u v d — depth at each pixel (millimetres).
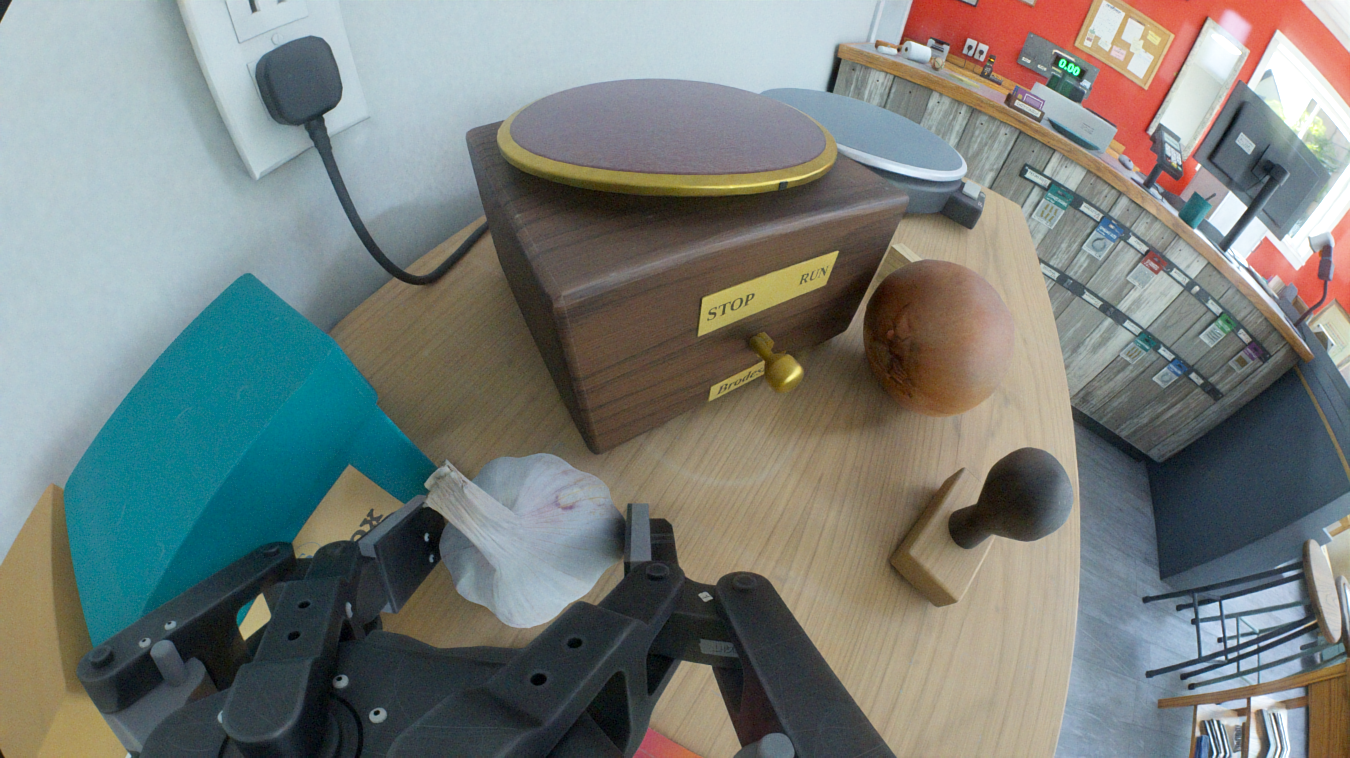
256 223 131
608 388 124
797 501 159
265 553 58
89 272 52
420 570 96
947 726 106
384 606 77
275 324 82
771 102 160
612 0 264
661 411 156
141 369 89
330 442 85
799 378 127
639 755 97
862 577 142
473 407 169
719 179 103
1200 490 875
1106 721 640
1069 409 208
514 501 103
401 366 178
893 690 116
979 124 853
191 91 67
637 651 60
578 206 110
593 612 60
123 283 70
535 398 176
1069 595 136
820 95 386
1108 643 792
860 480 167
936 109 887
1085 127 817
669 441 170
